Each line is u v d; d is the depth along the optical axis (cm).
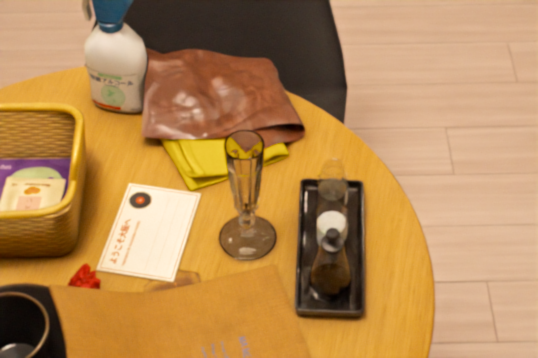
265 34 191.7
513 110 256.9
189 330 130.1
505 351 212.2
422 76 265.1
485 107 257.7
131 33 147.9
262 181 146.6
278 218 142.3
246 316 131.4
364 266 136.8
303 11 185.6
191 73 155.3
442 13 281.0
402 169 244.7
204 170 145.7
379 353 128.2
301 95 191.7
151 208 143.4
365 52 271.2
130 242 139.6
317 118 154.6
